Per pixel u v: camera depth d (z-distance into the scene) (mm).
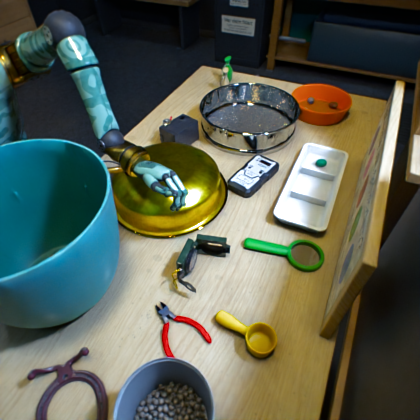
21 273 396
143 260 695
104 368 550
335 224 752
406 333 366
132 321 604
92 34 3629
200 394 500
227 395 519
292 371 541
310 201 790
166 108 1112
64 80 2884
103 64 3092
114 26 3672
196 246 695
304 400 512
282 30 3022
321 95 1118
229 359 556
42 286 434
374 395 399
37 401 518
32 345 578
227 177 868
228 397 517
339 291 509
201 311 615
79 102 2617
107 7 3493
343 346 600
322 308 614
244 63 2981
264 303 623
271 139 901
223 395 519
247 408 506
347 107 999
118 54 3243
